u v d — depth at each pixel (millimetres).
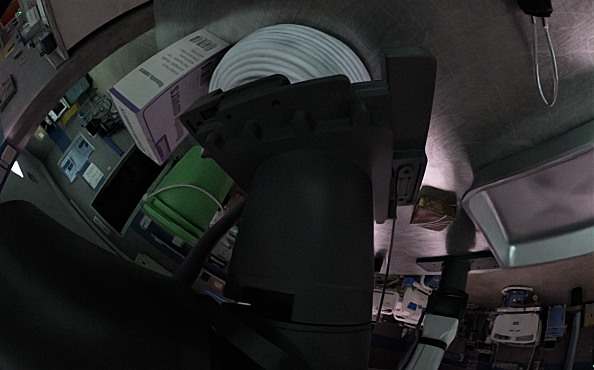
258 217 61
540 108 80
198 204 379
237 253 59
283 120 67
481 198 180
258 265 52
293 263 50
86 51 387
